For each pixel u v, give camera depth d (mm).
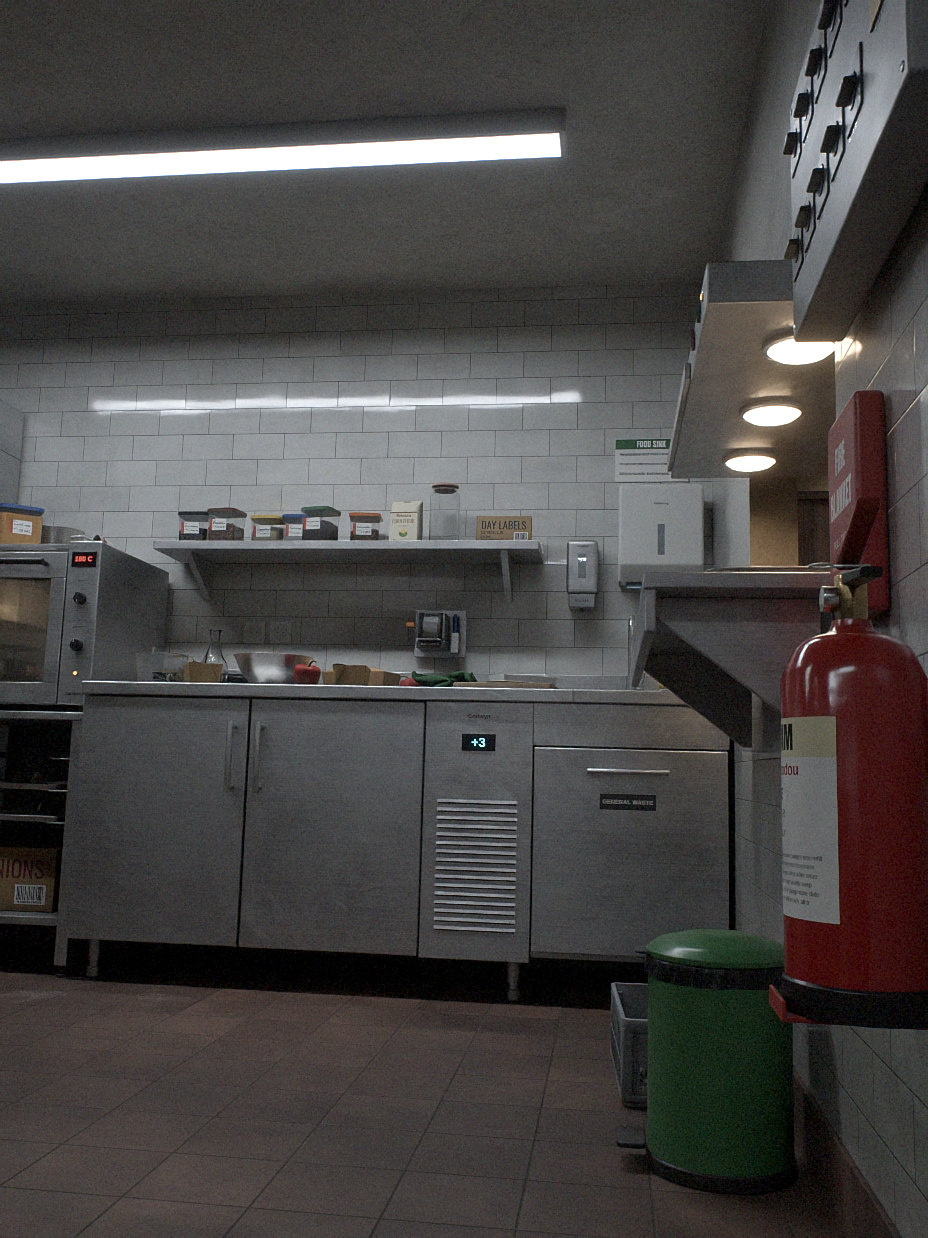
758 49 2738
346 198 3509
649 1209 1683
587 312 4074
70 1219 1587
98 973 3368
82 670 3509
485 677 3901
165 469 4209
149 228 3743
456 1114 2122
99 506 4223
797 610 1804
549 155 3109
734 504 3195
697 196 3438
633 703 3179
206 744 3342
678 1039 1821
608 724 3195
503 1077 2389
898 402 1367
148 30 2731
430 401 4106
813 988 1070
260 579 4095
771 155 2499
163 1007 2980
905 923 1055
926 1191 1219
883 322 1447
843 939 1059
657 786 3148
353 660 4004
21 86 2972
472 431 4068
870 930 1052
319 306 4220
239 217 3650
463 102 2989
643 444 3970
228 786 3262
